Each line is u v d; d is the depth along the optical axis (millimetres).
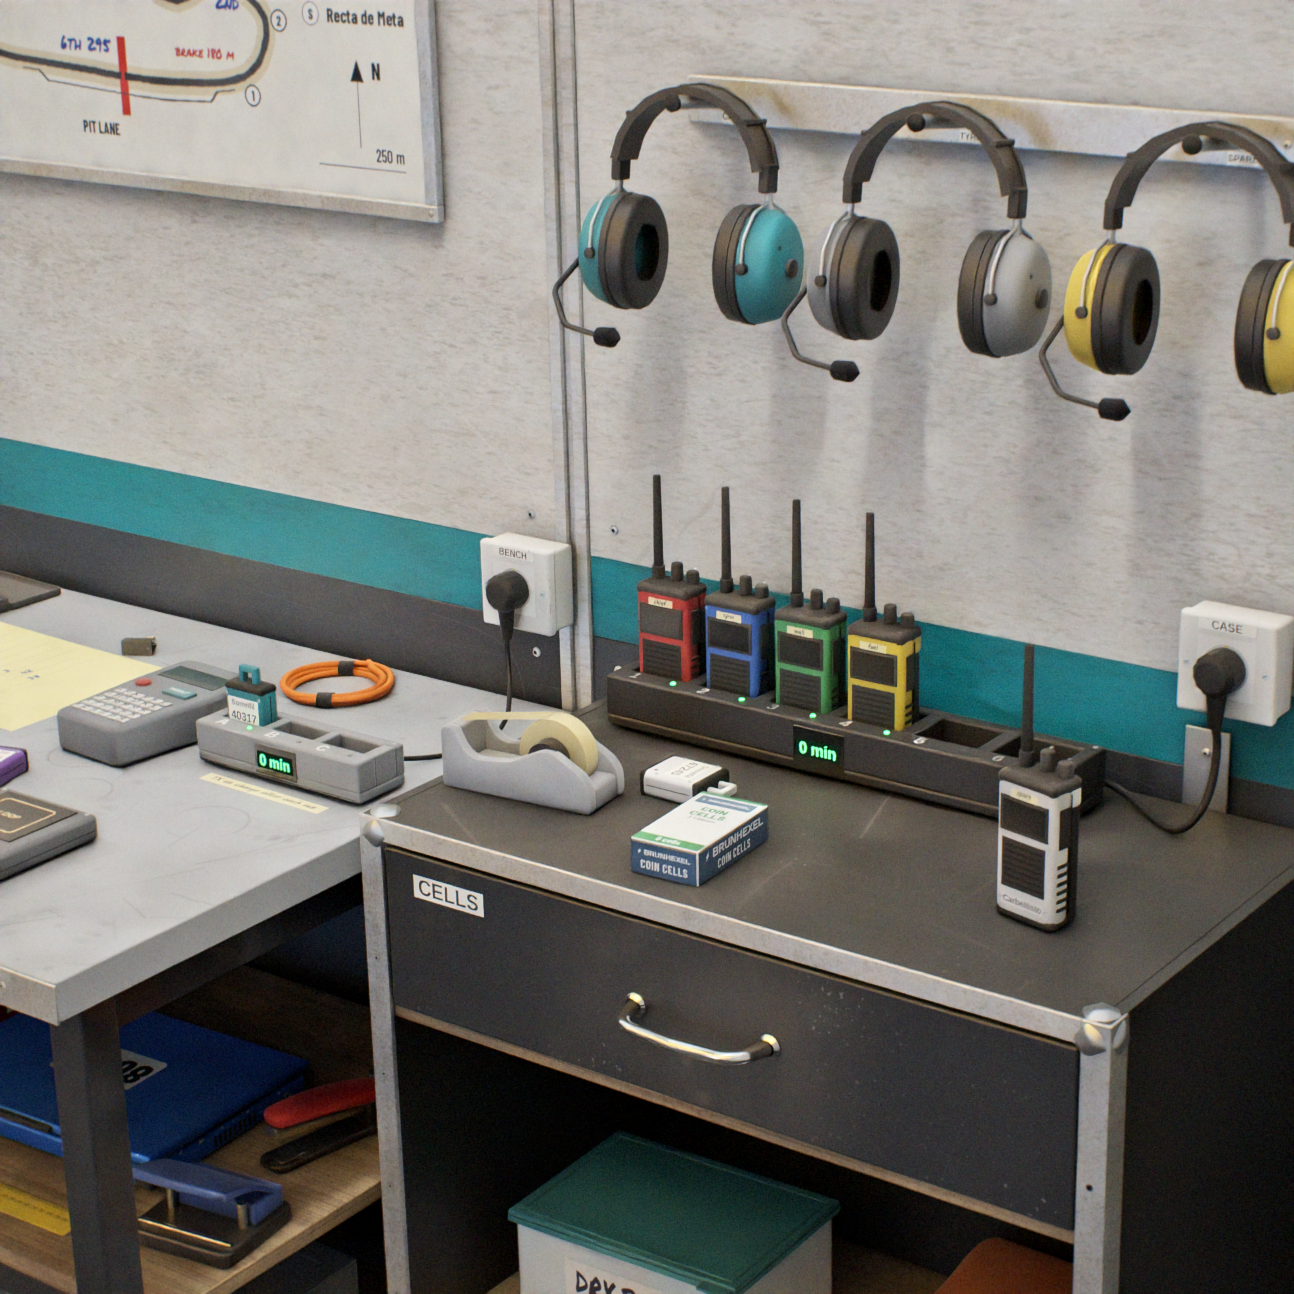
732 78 2354
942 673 2413
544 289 2562
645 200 2358
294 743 2491
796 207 2369
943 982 1992
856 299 2213
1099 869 2171
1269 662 2166
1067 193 2209
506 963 2261
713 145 2403
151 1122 2631
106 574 3052
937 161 2273
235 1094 2680
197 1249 2459
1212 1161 2115
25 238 2978
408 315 2674
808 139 2342
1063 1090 1957
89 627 2958
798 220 2371
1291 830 2235
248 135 2720
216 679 2664
